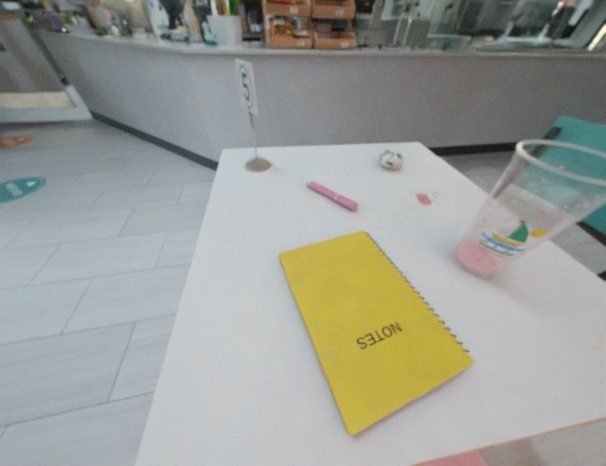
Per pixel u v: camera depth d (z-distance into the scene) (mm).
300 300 254
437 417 190
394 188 458
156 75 1618
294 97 1631
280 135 1814
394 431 183
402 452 174
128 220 1440
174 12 1775
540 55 1758
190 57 1352
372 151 590
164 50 1392
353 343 221
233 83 1493
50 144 2244
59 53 2296
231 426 182
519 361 224
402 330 232
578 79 2002
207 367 212
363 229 363
